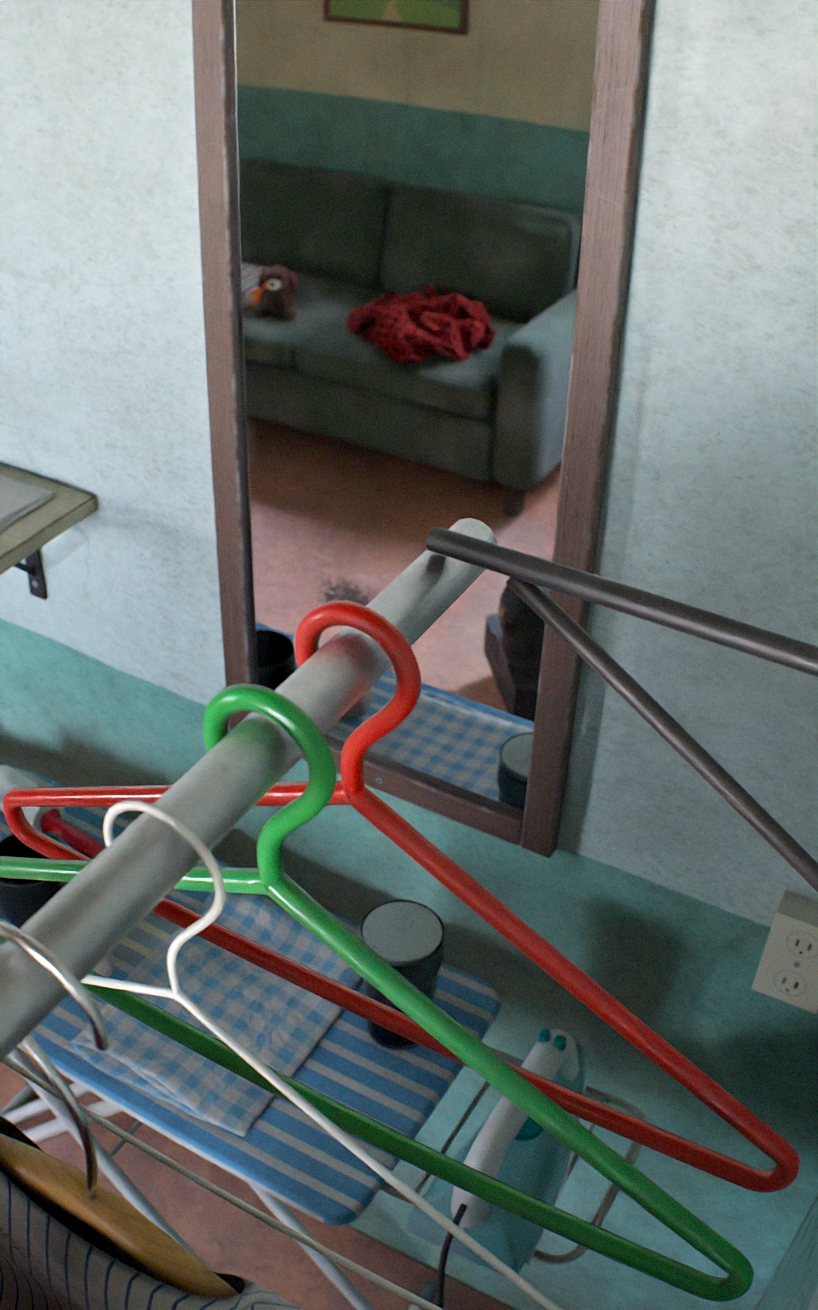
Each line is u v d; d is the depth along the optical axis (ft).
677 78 2.810
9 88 3.842
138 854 1.158
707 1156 1.601
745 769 3.724
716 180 2.891
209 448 4.196
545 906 4.466
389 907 4.135
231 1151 3.903
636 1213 5.162
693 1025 4.397
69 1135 6.965
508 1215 3.513
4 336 4.442
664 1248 5.200
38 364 4.427
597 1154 1.407
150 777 5.321
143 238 3.895
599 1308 5.737
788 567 3.325
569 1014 4.704
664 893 4.146
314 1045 4.249
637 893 4.207
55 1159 1.347
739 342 3.079
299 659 1.503
